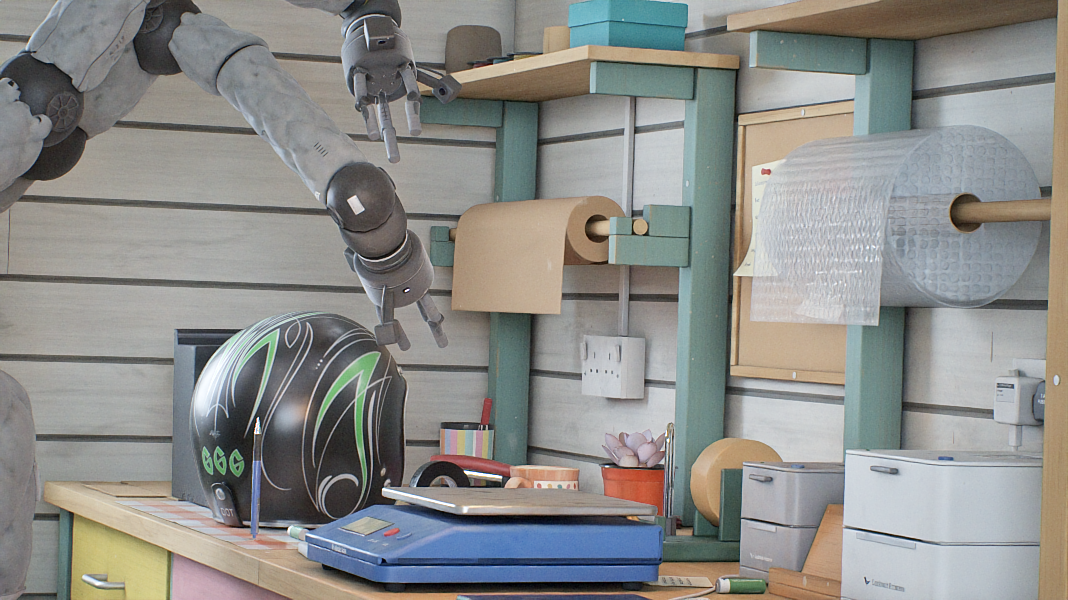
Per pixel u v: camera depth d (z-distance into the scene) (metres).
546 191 4.260
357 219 3.066
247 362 3.309
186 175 4.224
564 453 4.166
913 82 3.177
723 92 3.604
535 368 4.280
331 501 3.314
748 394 3.566
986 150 3.017
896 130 3.155
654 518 3.081
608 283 4.015
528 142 4.276
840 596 2.612
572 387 4.133
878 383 3.149
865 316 3.142
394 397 3.375
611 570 2.718
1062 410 2.208
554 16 4.253
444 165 4.375
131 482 4.053
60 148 3.210
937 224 2.810
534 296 3.788
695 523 3.169
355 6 3.256
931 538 2.434
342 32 3.248
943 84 3.111
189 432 3.708
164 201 4.213
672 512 3.302
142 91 3.244
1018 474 2.452
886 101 3.150
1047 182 2.898
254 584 2.967
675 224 3.589
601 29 3.605
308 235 4.295
